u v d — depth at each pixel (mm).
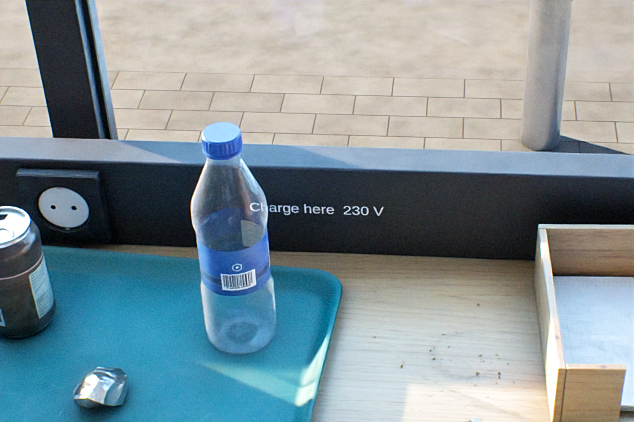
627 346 1090
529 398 1065
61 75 1223
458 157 1174
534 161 1164
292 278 1184
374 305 1168
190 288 1191
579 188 1150
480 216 1183
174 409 1065
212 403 1069
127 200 1218
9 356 1126
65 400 1079
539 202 1165
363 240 1216
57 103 1244
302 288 1182
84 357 1121
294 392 1076
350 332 1139
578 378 1000
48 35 1196
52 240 1243
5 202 1237
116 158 1195
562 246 1151
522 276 1193
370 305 1168
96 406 1062
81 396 1046
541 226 1141
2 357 1125
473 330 1135
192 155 1194
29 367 1113
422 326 1142
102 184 1203
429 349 1117
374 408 1062
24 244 1087
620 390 1005
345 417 1055
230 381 1089
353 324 1148
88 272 1216
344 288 1189
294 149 1196
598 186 1146
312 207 1198
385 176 1166
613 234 1139
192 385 1087
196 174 1189
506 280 1189
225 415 1057
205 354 1118
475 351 1113
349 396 1075
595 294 1147
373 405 1065
